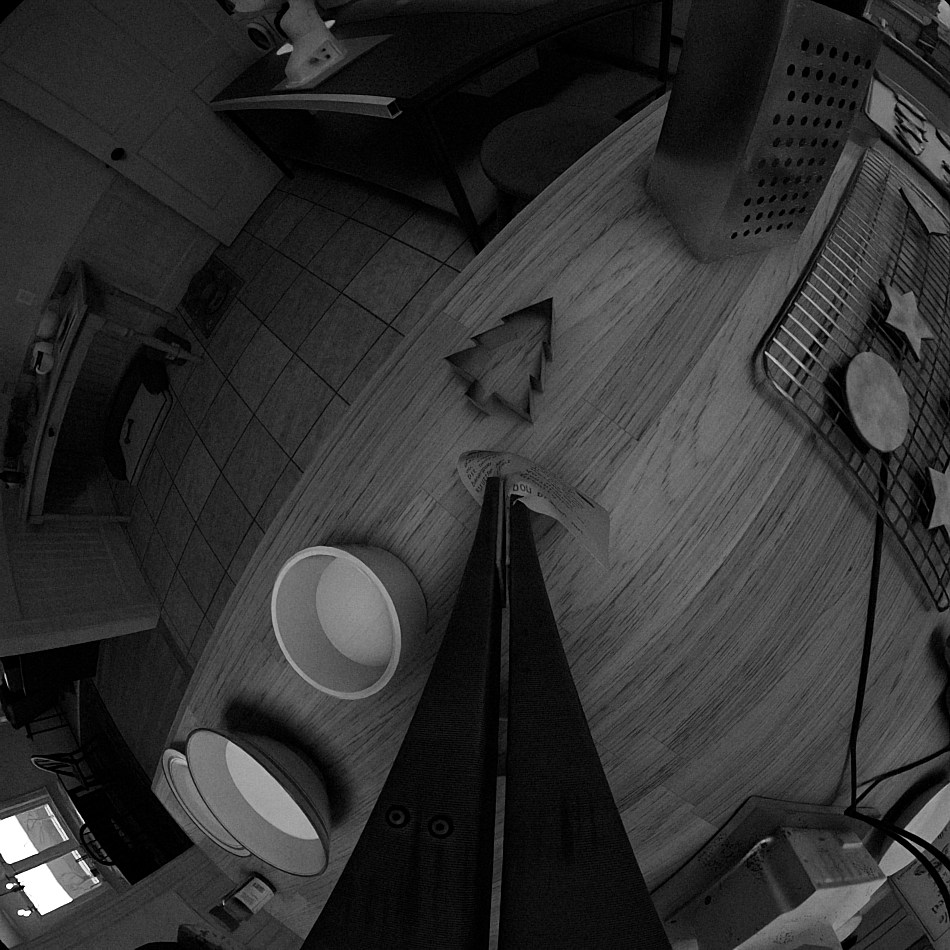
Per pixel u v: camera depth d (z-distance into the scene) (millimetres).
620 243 214
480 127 1030
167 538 1519
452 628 69
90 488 1605
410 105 523
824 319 178
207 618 1417
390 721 226
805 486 179
